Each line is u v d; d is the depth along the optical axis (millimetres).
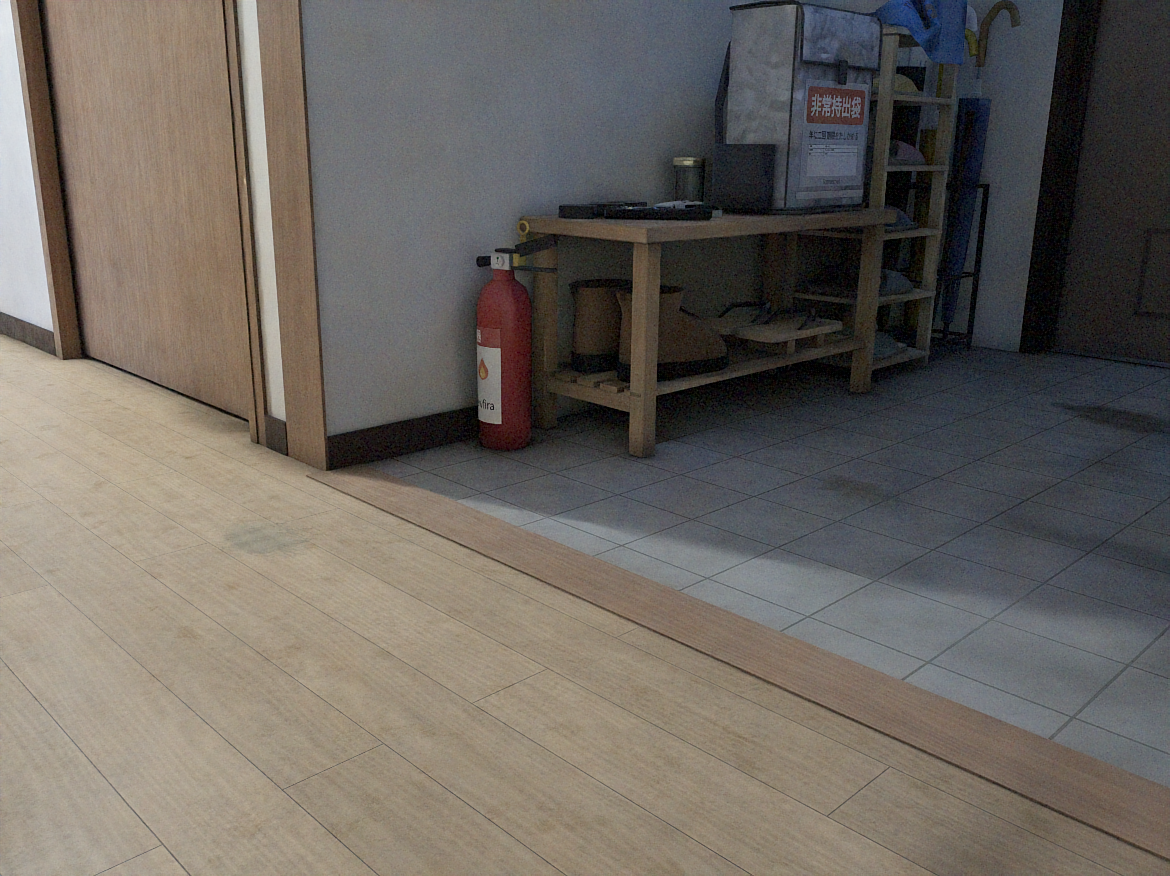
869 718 1041
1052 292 2943
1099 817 890
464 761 967
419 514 1602
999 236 2944
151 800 904
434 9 1783
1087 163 2844
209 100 1985
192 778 936
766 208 2099
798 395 2416
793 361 2213
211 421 2136
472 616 1264
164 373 2391
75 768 949
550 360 2071
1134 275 2811
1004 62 2846
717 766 963
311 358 1774
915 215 2788
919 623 1259
